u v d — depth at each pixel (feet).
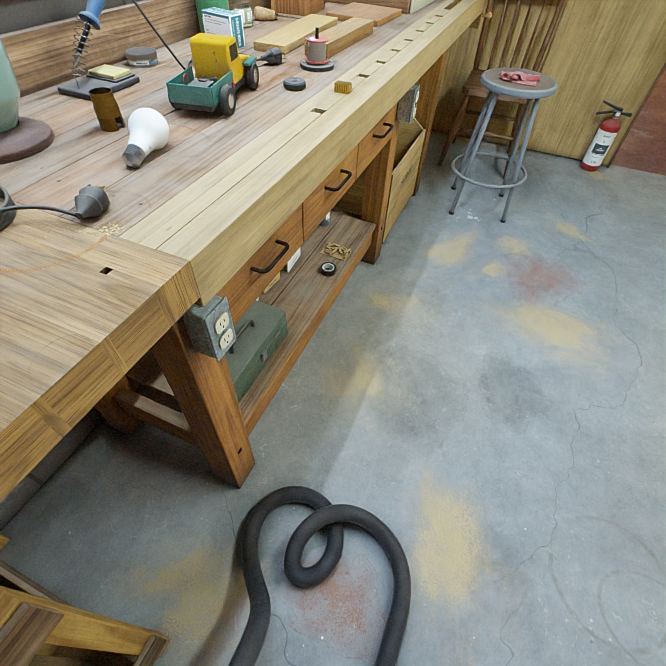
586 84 7.686
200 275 1.588
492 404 4.495
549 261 6.259
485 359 4.920
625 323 5.412
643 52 7.069
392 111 4.295
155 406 3.601
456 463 4.023
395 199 6.009
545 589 3.324
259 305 3.937
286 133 2.264
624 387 4.710
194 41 2.331
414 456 4.057
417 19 4.264
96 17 2.435
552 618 3.193
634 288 5.898
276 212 2.003
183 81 2.340
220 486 3.794
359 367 4.775
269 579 3.306
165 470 3.878
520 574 3.391
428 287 5.762
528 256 6.326
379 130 4.090
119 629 2.252
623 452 4.162
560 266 6.185
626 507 3.790
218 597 3.212
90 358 1.211
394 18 4.242
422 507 3.728
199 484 3.800
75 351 1.197
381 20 3.997
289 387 4.555
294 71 2.991
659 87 12.104
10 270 1.426
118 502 3.668
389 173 5.092
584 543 3.569
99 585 3.239
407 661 2.987
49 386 1.114
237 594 3.230
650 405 4.556
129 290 1.378
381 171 4.964
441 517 3.675
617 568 3.445
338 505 3.468
